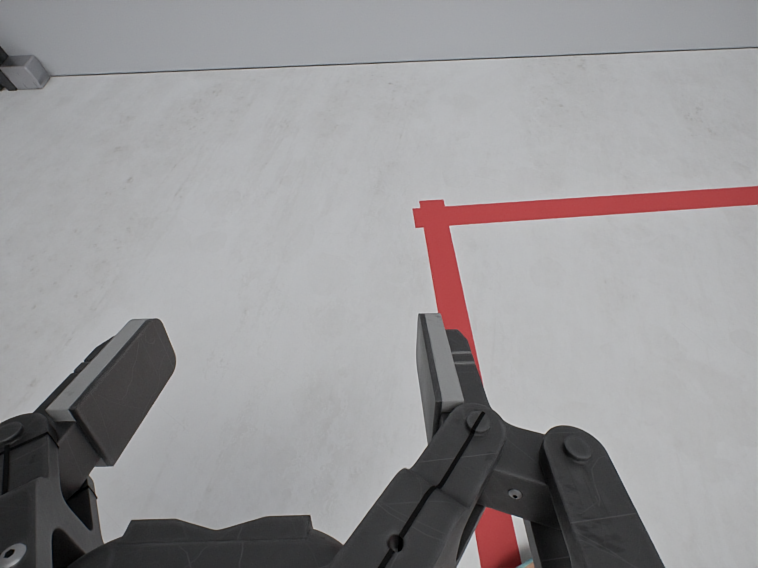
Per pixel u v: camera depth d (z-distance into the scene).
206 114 0.421
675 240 0.329
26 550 0.053
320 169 0.375
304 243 0.327
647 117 0.419
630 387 0.262
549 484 0.069
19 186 0.362
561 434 0.075
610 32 0.465
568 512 0.062
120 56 0.446
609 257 0.319
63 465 0.081
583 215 0.343
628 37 0.472
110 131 0.405
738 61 0.479
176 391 0.260
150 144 0.394
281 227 0.336
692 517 0.221
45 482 0.065
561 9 0.439
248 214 0.344
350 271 0.312
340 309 0.293
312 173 0.372
